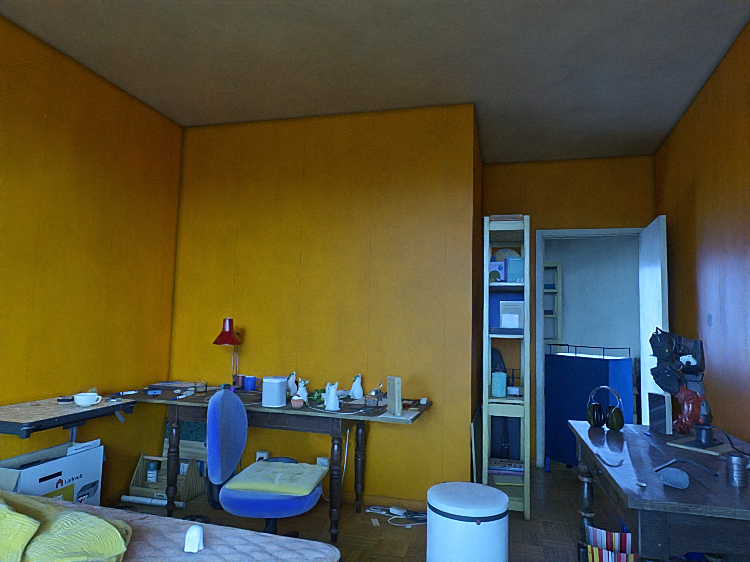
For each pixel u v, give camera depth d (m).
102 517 1.326
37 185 2.750
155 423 3.688
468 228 3.361
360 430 3.265
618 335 5.772
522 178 4.632
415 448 3.324
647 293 3.964
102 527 1.256
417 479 3.303
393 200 3.511
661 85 3.117
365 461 3.401
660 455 1.905
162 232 3.758
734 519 1.398
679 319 3.618
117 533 1.261
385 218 3.514
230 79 3.177
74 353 2.991
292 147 3.745
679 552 1.422
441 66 2.951
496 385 3.411
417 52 2.805
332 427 2.834
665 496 1.442
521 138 4.062
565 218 4.506
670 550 1.427
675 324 3.721
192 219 3.909
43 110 2.785
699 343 1.936
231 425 2.483
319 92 3.328
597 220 4.436
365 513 3.230
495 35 2.621
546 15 2.441
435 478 3.274
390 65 2.954
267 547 1.575
